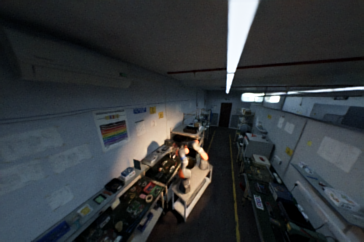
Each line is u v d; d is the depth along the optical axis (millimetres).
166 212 2024
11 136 717
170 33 751
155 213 1829
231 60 643
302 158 1636
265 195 1675
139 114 1786
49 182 913
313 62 1039
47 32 772
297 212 1323
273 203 1551
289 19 593
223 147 4682
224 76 2296
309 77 2021
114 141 1426
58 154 941
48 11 572
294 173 1757
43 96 822
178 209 1952
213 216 1975
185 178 1831
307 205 1435
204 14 570
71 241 1060
